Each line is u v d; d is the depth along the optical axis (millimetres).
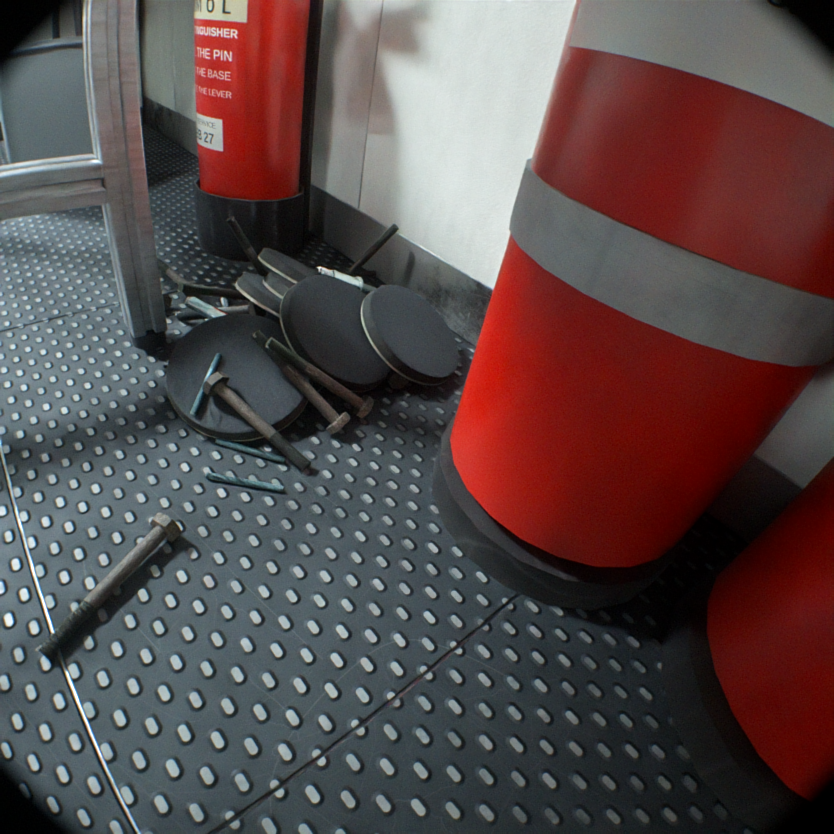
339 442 499
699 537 484
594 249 244
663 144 204
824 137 170
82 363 521
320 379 494
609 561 362
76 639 304
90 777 243
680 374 252
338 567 389
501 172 572
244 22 565
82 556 351
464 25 532
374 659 337
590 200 241
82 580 337
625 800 287
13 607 308
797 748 242
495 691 334
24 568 332
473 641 361
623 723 328
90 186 424
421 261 724
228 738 280
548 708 330
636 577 382
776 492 450
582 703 336
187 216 895
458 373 638
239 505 417
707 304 224
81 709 274
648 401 268
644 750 314
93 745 260
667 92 193
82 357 528
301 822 252
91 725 266
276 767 273
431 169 653
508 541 388
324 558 393
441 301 721
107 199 435
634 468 298
